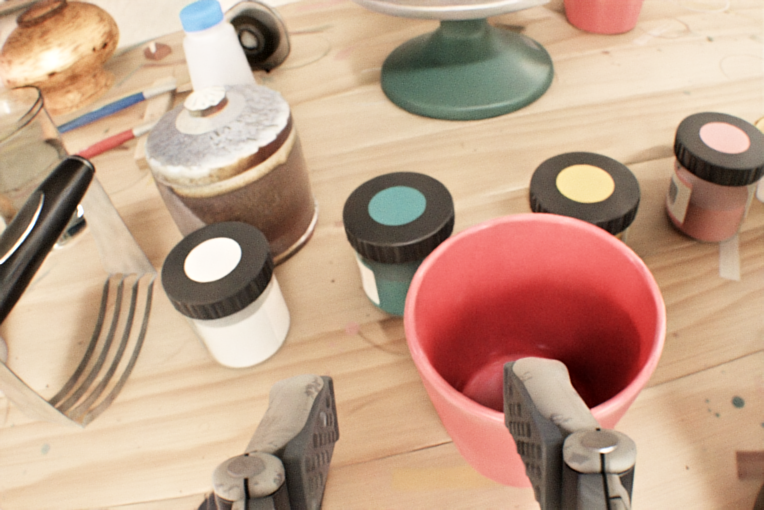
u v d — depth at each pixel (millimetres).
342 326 368
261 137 356
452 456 300
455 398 215
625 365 258
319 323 372
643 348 235
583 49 571
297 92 574
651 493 270
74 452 324
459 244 272
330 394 129
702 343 325
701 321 335
